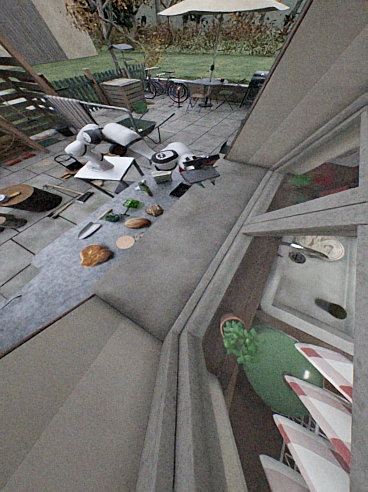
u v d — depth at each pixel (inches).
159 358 14.87
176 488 6.53
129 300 20.00
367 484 3.42
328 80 17.60
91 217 38.09
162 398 10.10
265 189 29.37
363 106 17.43
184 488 6.28
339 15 13.33
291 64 17.55
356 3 12.50
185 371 11.54
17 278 54.61
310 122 22.80
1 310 32.04
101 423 8.86
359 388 4.41
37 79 80.76
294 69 17.85
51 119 125.97
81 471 7.05
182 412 9.09
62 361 11.19
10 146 105.31
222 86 155.26
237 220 27.14
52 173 93.45
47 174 93.22
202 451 7.19
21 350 10.82
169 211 29.56
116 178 45.59
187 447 7.36
